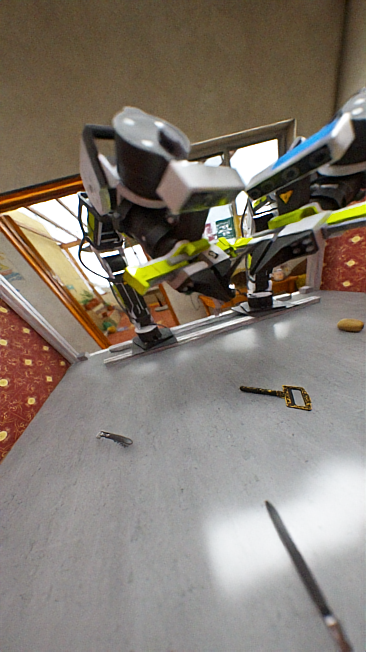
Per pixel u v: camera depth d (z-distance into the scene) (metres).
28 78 0.886
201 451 0.258
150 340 0.617
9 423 0.385
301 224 0.179
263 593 0.141
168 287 1.596
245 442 0.254
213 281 0.186
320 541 0.158
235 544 0.168
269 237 0.206
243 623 0.132
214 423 0.295
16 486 0.282
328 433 0.237
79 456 0.303
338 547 0.152
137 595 0.156
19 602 0.170
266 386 0.341
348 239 0.597
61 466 0.294
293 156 0.153
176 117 1.048
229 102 1.055
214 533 0.179
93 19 0.832
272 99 1.081
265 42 0.960
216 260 0.194
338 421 0.248
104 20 0.839
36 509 0.243
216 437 0.272
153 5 0.841
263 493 0.197
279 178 0.173
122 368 0.566
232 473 0.223
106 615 0.151
